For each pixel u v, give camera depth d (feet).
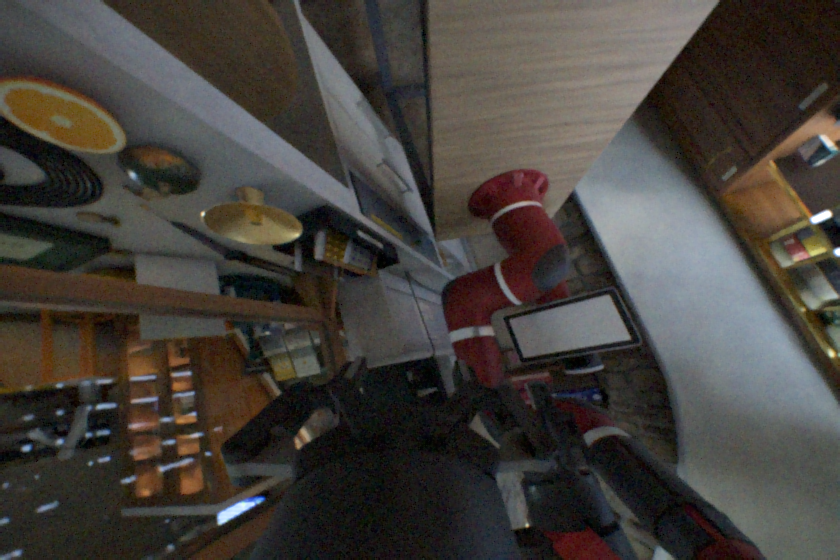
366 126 3.008
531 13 1.084
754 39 2.498
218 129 1.084
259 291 2.501
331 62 2.769
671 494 1.069
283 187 1.455
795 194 2.801
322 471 0.263
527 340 2.139
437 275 3.420
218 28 1.433
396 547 0.186
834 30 1.998
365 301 2.538
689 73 3.272
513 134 1.680
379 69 3.039
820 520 3.072
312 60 2.336
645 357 4.000
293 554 0.190
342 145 2.218
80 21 0.818
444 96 1.354
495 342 2.041
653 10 1.156
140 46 0.961
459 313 2.037
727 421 3.428
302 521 0.214
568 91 1.459
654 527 1.024
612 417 4.484
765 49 2.449
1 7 0.678
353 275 2.486
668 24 1.223
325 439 0.374
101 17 0.878
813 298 3.159
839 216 2.575
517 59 1.247
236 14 1.394
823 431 3.142
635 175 4.083
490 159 1.859
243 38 1.491
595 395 4.755
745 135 2.924
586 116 1.651
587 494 0.802
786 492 3.185
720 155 3.326
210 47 1.502
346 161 2.169
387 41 3.091
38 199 1.220
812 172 2.781
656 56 1.361
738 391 3.425
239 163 1.255
